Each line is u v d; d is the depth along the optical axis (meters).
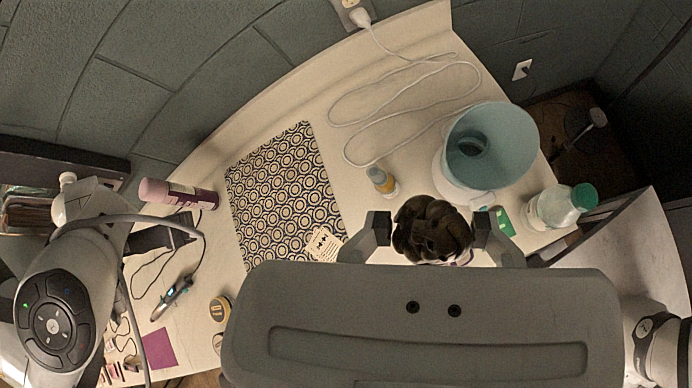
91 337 0.103
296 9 0.328
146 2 0.169
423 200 0.157
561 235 0.419
